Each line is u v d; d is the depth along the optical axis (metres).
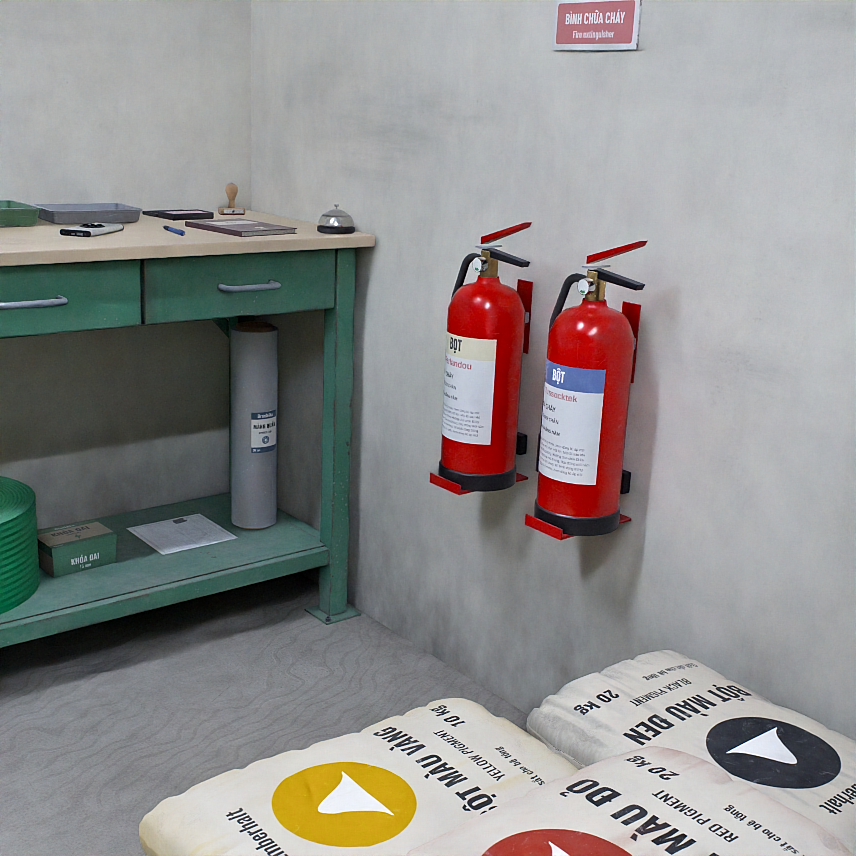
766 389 1.811
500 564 2.380
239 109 2.880
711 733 1.670
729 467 1.888
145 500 2.977
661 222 1.929
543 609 2.294
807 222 1.714
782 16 1.700
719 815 1.294
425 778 1.530
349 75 2.557
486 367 2.110
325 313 2.600
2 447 2.706
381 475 2.672
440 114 2.333
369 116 2.520
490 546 2.397
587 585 2.187
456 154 2.312
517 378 2.154
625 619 2.121
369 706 2.381
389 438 2.627
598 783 1.349
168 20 2.710
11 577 2.317
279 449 3.022
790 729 1.691
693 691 1.789
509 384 2.137
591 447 1.932
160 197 2.804
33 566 2.395
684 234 1.895
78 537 2.530
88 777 2.093
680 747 1.638
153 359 2.896
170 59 2.736
